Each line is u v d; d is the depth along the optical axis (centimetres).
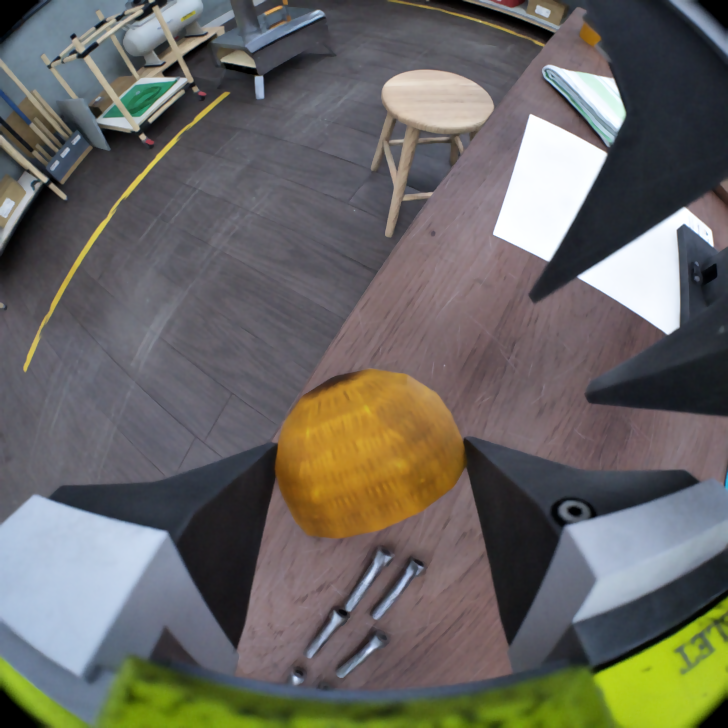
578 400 24.3
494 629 20.8
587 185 28.5
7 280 120.3
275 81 133.0
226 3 147.8
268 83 133.1
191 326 106.1
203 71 142.6
